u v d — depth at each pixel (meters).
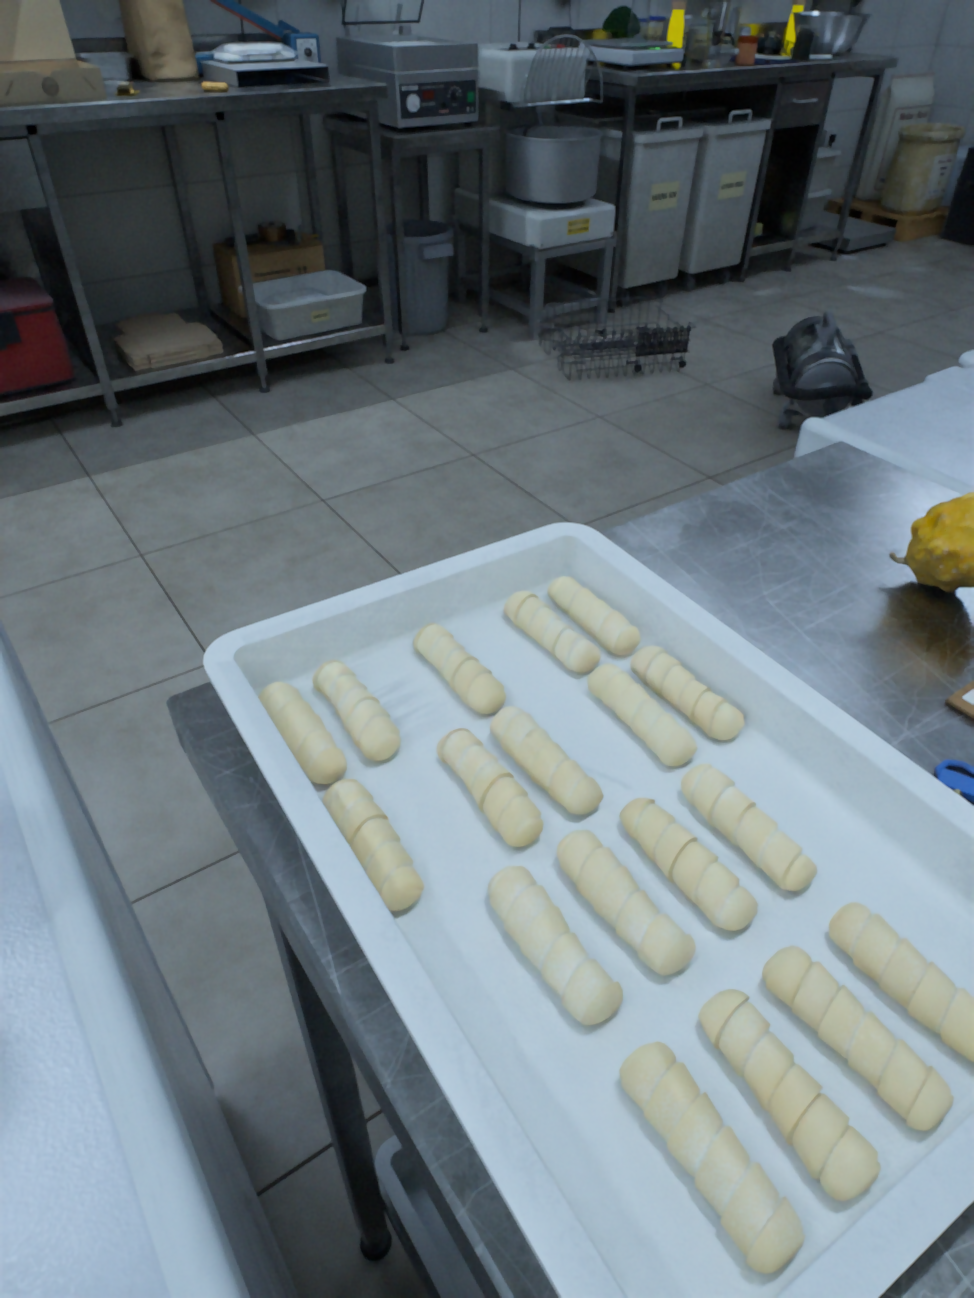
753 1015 0.322
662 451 2.688
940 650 0.532
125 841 1.487
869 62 3.747
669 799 0.430
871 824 0.414
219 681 0.439
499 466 2.593
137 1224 0.266
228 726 0.473
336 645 0.498
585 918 0.376
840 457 0.737
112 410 2.750
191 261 3.141
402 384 3.080
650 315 3.704
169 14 2.571
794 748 0.444
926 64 4.882
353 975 0.358
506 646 0.524
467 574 0.525
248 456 2.627
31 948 0.339
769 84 3.615
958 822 0.373
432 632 0.502
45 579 2.102
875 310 3.791
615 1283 0.242
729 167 3.647
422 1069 0.329
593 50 3.356
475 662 0.482
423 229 3.441
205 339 2.869
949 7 4.722
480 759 0.423
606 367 3.161
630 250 3.589
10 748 0.423
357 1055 0.353
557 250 3.287
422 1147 0.308
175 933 1.349
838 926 0.359
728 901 0.364
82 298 2.522
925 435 0.842
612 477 2.547
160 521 2.322
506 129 3.232
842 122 4.747
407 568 2.157
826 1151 0.288
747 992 0.350
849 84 4.624
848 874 0.396
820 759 0.430
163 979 0.951
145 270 3.126
